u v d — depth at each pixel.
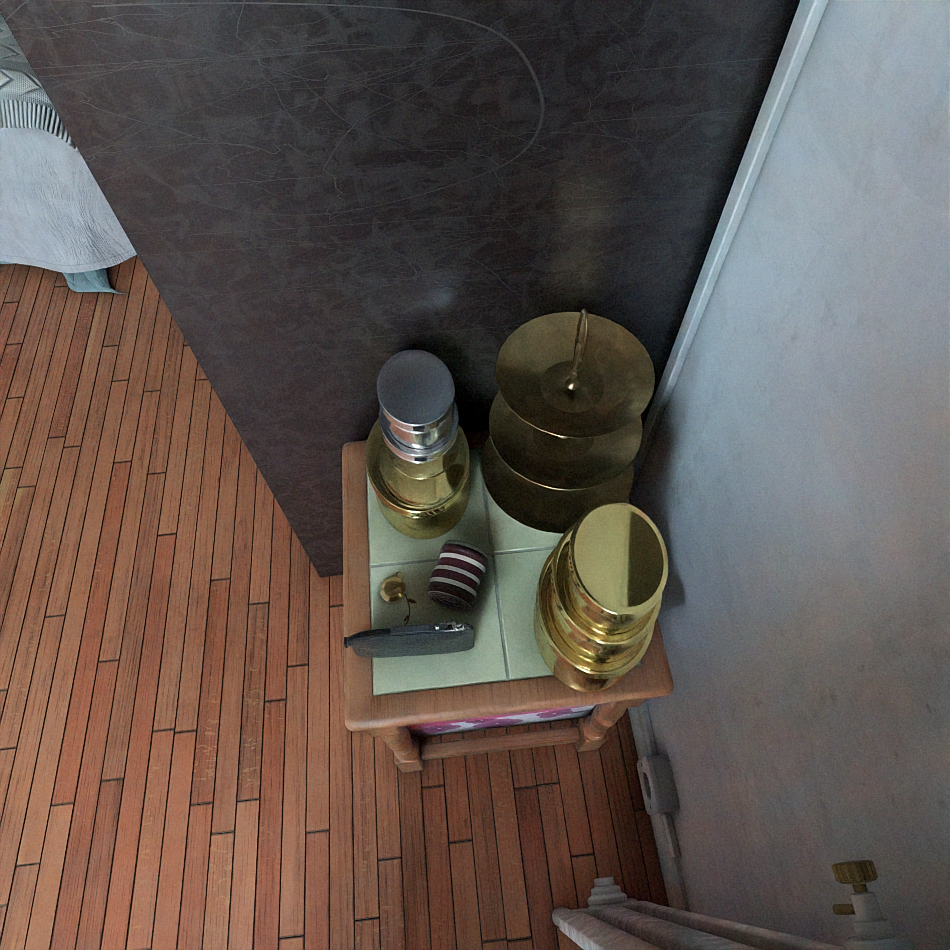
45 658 1.311
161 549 1.422
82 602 1.366
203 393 1.621
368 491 0.897
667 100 0.576
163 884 1.124
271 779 1.202
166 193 0.601
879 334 0.472
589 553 0.619
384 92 0.545
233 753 1.224
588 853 1.142
